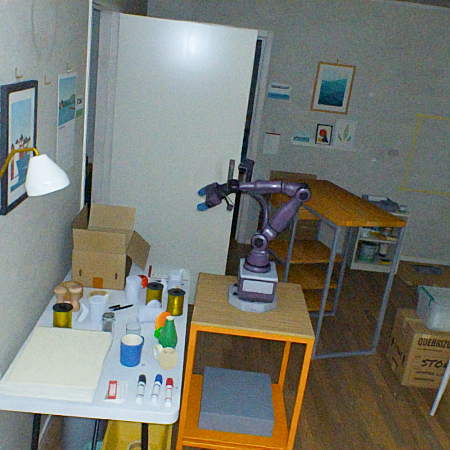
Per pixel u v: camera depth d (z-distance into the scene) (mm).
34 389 1739
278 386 2960
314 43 4943
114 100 3613
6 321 1853
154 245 3908
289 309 2508
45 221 2211
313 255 4082
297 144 5137
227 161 3736
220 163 3738
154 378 1915
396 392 3304
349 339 3872
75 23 2342
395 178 5362
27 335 2131
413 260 5632
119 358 2008
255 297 2427
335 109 5122
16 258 1886
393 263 3496
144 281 2564
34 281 2146
